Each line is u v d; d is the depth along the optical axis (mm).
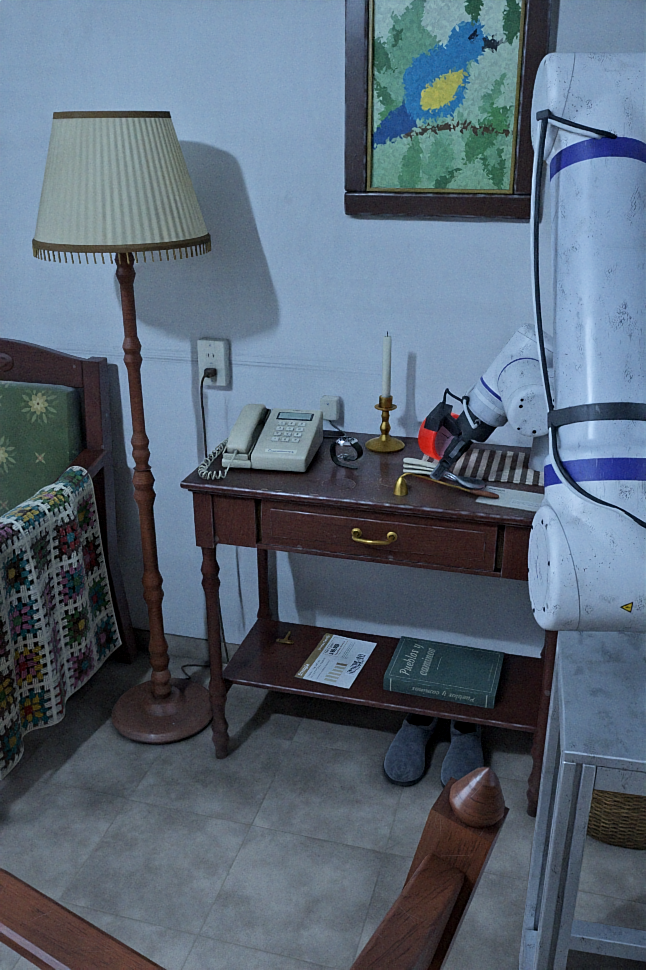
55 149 1715
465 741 2108
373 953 468
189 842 1907
